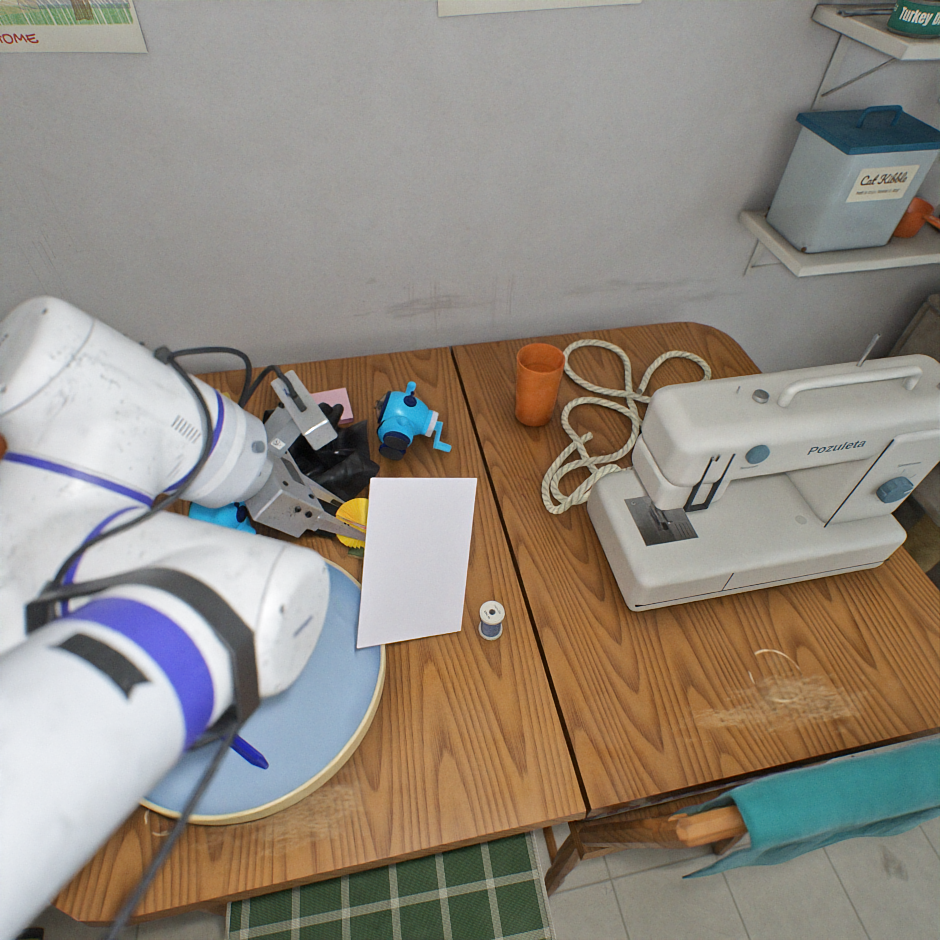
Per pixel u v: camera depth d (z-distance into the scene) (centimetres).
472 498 66.4
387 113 85.7
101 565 37.6
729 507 78.4
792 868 123.5
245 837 60.2
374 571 61.2
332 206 93.8
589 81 88.0
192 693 30.8
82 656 27.5
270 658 36.5
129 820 60.9
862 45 92.1
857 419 62.6
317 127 85.2
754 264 118.4
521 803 62.7
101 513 40.3
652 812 89.3
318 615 42.7
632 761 65.7
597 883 121.0
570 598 78.7
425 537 63.9
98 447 41.6
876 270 126.7
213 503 52.8
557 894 119.7
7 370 38.6
